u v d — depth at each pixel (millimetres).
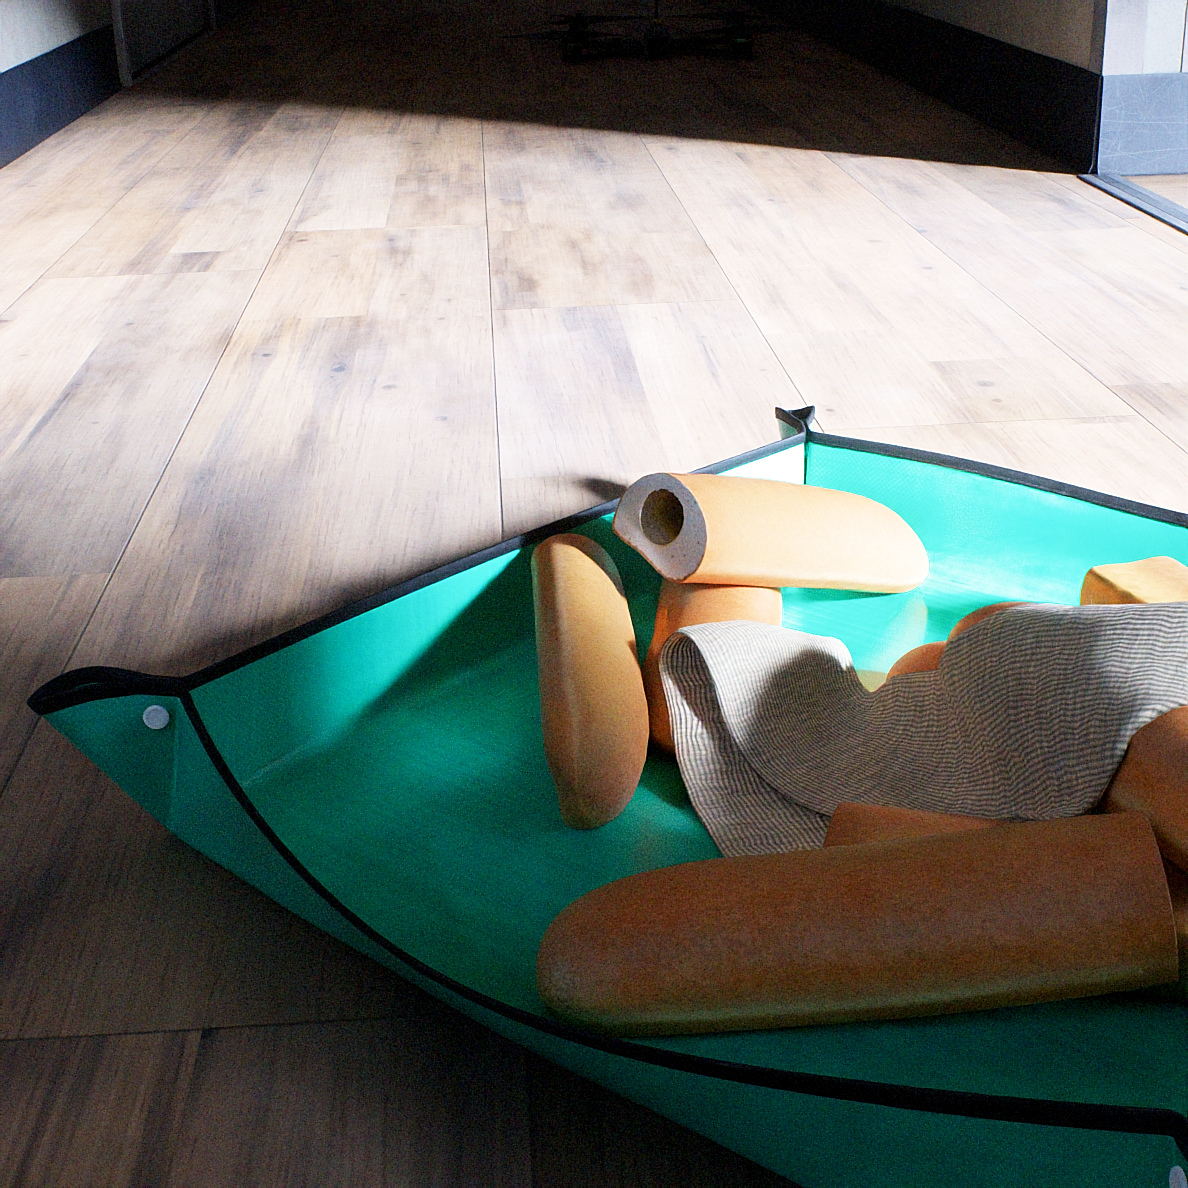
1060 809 573
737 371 1214
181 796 640
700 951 510
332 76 2993
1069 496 839
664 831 643
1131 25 1823
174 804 649
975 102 2304
